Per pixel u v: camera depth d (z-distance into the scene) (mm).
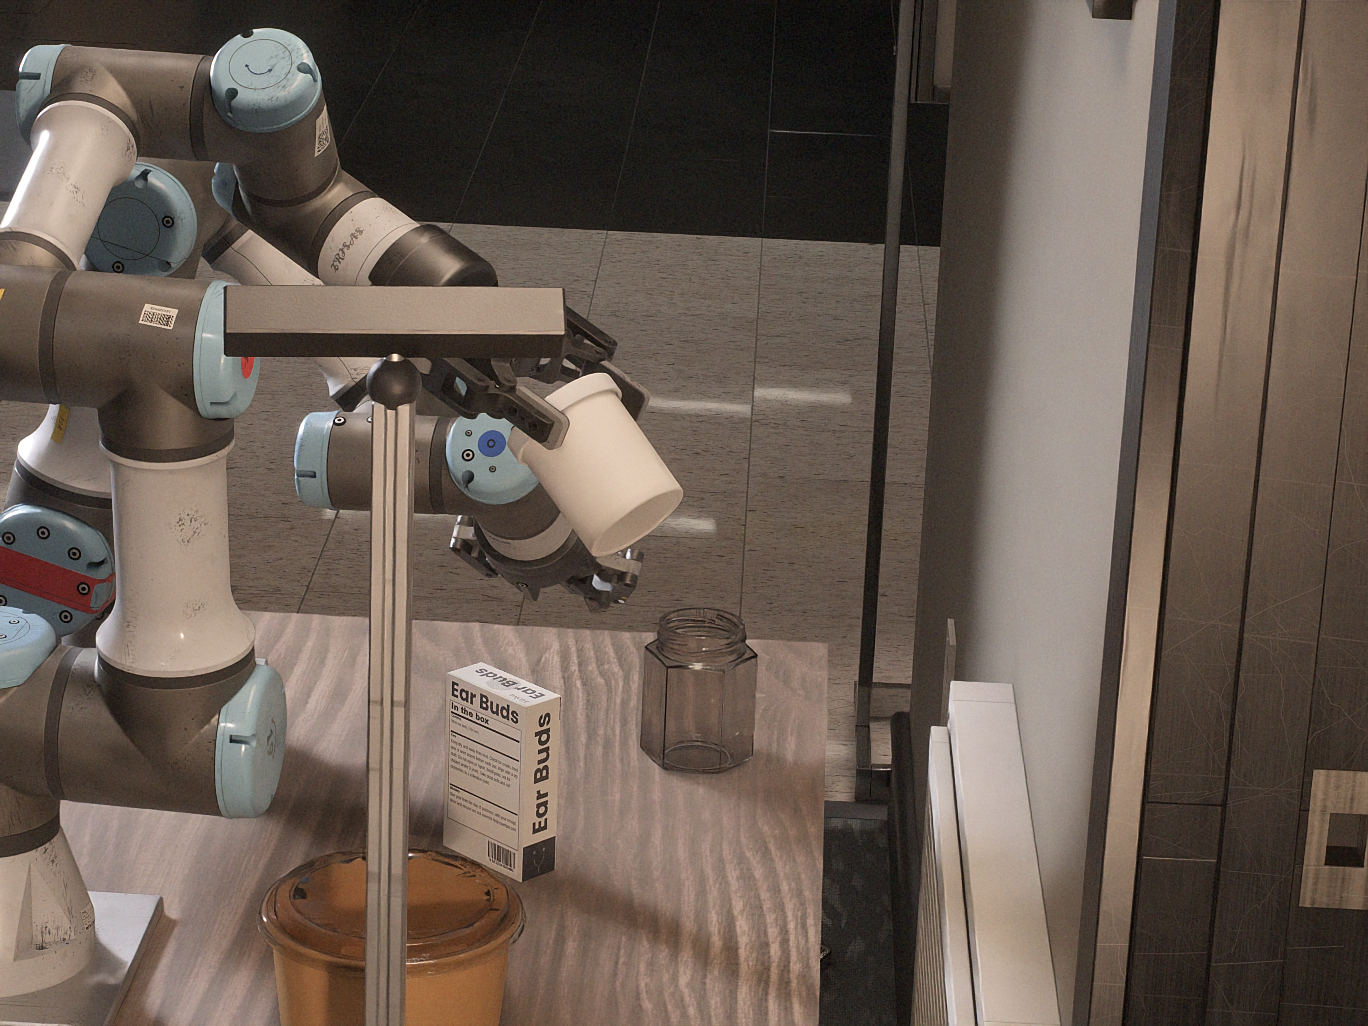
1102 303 2030
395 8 8945
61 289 1904
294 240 2114
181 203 2180
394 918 1846
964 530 3262
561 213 7004
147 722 1975
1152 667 1671
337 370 2317
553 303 1751
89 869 2229
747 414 5782
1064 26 2402
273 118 2031
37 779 2005
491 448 2190
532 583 2337
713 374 5990
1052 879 2166
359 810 2333
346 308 1736
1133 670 1672
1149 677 1672
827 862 4123
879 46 8732
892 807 4123
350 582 4954
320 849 2272
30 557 2259
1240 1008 1703
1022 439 2597
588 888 2232
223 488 1954
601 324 6255
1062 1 2430
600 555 2053
